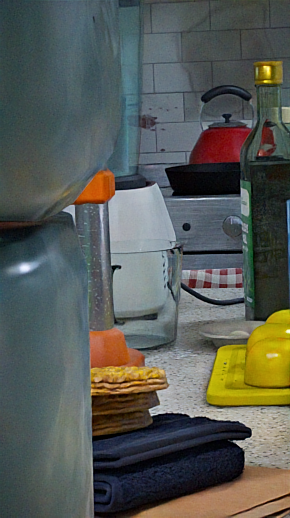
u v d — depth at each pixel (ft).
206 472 3.304
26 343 1.313
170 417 3.504
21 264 1.320
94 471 3.159
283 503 3.231
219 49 12.185
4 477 1.305
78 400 1.468
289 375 4.212
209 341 5.158
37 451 1.340
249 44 12.142
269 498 3.251
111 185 4.402
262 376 4.220
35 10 1.227
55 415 1.377
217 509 3.177
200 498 3.256
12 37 1.212
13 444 1.309
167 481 3.201
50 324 1.359
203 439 3.288
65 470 1.413
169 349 5.048
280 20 12.076
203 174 10.394
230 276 10.037
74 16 1.319
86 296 1.519
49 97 1.249
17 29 1.215
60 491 1.394
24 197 1.275
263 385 4.220
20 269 1.316
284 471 3.478
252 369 4.245
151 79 12.306
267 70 5.103
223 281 10.048
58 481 1.389
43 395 1.346
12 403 1.303
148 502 3.185
